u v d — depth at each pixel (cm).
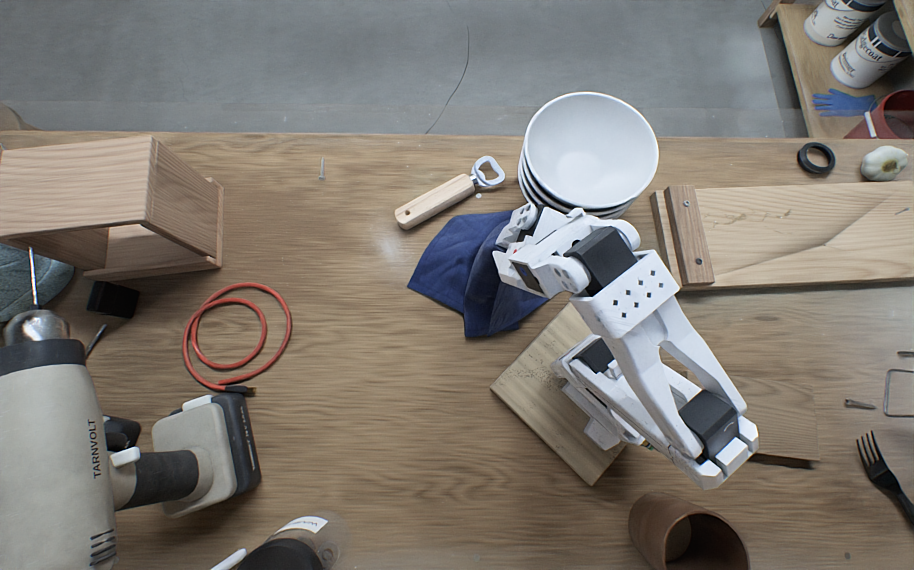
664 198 56.9
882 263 54.7
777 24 183.5
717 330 53.8
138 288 54.0
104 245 53.7
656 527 40.6
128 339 52.2
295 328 52.9
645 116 168.9
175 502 41.7
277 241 56.2
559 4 184.6
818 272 54.2
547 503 47.8
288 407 50.3
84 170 43.2
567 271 24.6
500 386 49.7
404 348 52.5
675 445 27.4
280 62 173.3
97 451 29.5
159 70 171.2
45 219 41.6
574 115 50.8
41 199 42.2
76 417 29.0
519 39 178.8
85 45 174.0
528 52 176.9
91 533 27.2
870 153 58.2
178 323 52.9
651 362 25.8
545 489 48.2
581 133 52.1
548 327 51.7
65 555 25.8
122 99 167.0
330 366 51.7
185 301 53.7
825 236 55.7
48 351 29.8
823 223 56.2
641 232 57.4
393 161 59.9
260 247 55.9
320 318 53.3
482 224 53.4
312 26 178.9
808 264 54.5
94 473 28.7
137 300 53.1
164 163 46.1
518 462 49.0
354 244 56.2
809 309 54.8
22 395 27.9
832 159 59.5
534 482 48.4
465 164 59.9
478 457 49.1
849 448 50.0
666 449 29.5
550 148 51.5
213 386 50.0
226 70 171.7
